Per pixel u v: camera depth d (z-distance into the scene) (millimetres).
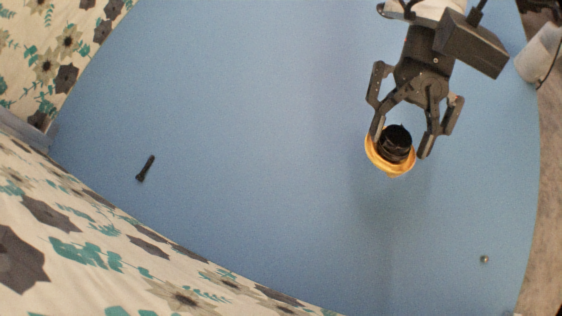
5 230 103
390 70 331
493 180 472
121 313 120
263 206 470
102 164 496
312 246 448
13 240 102
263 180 483
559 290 965
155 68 560
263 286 422
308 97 529
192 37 583
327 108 522
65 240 165
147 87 546
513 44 596
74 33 487
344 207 467
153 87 545
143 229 411
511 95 537
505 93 538
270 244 451
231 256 445
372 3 614
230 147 502
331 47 566
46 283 94
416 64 314
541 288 998
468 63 198
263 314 257
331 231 455
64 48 478
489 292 401
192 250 448
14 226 117
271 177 484
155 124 519
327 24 588
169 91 540
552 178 1212
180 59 565
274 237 454
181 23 599
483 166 482
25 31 345
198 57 564
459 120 514
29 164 297
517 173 474
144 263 239
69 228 195
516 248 423
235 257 444
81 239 192
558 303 933
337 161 491
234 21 594
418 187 474
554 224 1117
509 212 449
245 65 554
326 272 435
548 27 385
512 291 394
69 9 435
